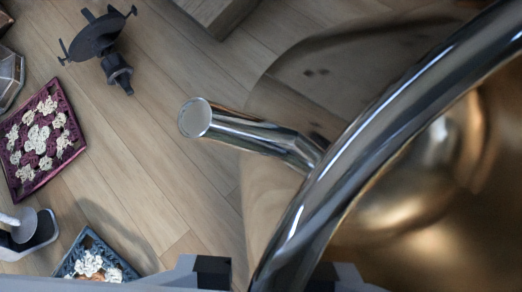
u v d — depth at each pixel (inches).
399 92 3.90
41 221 22.31
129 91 21.54
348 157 4.04
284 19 18.61
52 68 25.87
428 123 3.85
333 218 4.14
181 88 20.43
